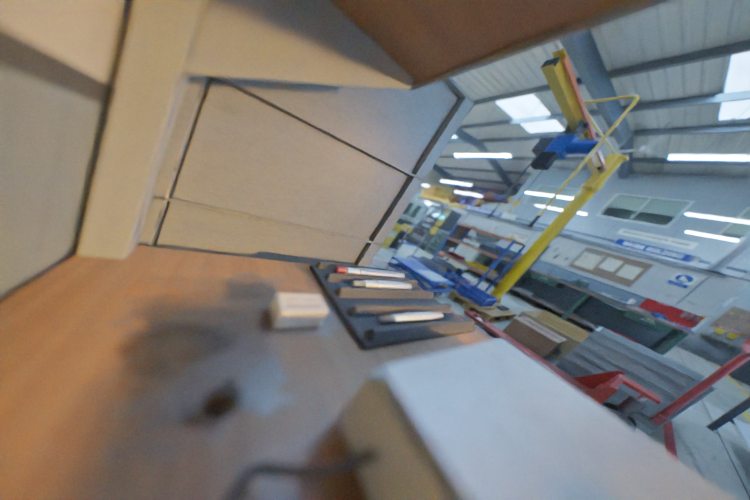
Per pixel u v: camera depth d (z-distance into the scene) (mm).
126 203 254
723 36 3048
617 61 3886
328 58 282
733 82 3707
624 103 4920
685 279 3405
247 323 247
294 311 255
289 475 119
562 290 4464
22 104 142
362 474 139
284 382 194
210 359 191
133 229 270
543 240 3146
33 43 134
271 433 154
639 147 6348
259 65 256
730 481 1359
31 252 200
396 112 506
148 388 154
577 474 125
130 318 203
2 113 132
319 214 551
